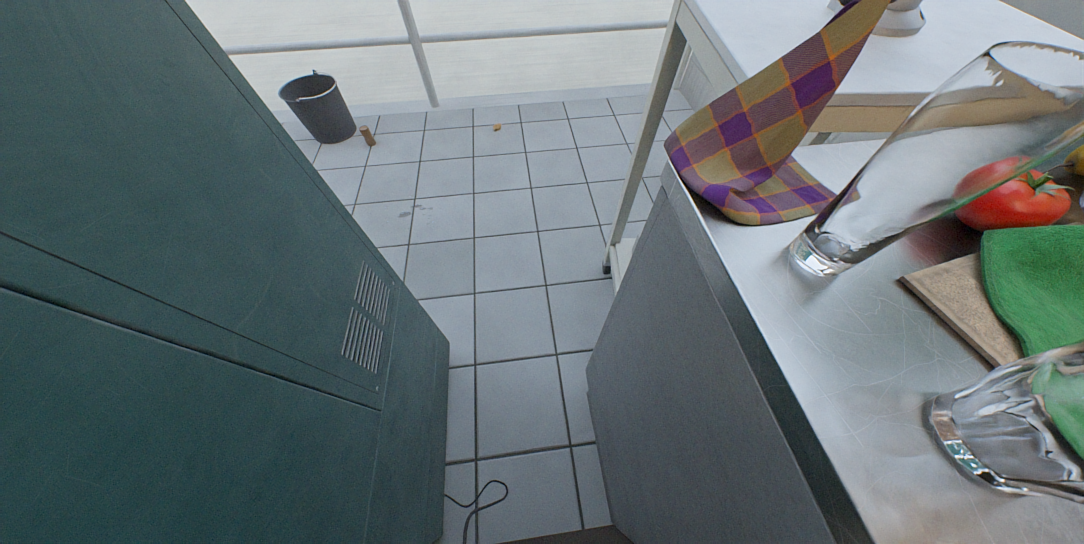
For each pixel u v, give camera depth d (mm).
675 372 367
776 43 408
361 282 560
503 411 1040
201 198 292
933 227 276
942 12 460
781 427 214
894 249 263
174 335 257
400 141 1847
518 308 1247
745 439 254
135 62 251
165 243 258
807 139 795
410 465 678
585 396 1064
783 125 259
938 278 242
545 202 1566
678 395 366
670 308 362
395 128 1919
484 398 1063
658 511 478
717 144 295
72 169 208
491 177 1670
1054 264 227
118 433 216
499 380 1095
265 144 375
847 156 329
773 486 228
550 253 1393
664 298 375
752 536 259
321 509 400
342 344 483
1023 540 161
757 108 262
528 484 930
